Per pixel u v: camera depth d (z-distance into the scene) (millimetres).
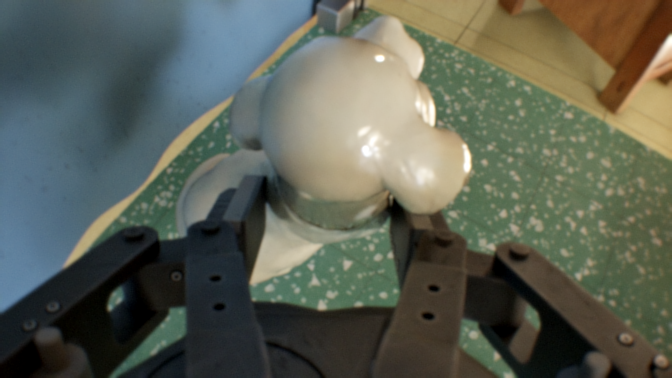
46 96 241
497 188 371
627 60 1365
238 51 384
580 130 411
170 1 294
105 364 95
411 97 100
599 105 1531
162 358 74
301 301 314
